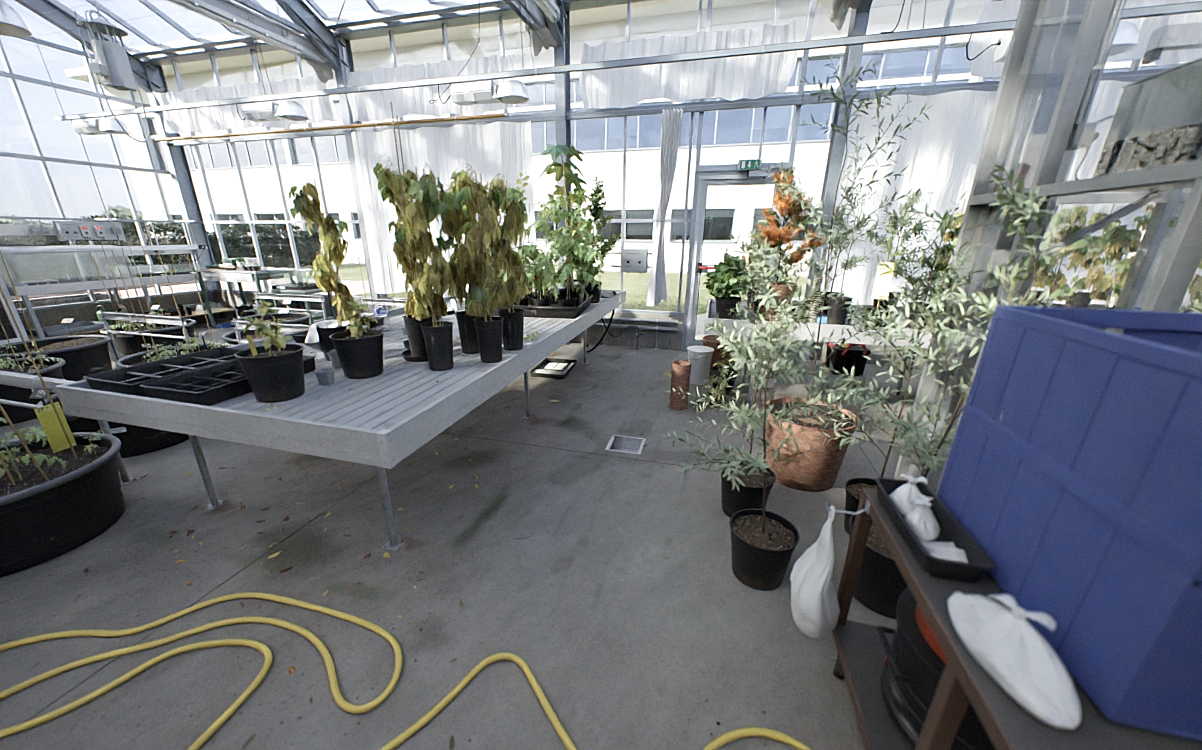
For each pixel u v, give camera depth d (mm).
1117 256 2752
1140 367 687
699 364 4239
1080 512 769
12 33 2801
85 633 1594
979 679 759
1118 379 722
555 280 3465
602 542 2102
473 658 1525
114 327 4720
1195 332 959
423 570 1923
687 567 1947
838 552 2043
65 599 1763
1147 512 656
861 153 4350
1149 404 668
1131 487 684
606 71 4733
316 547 2060
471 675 1448
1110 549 708
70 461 2183
